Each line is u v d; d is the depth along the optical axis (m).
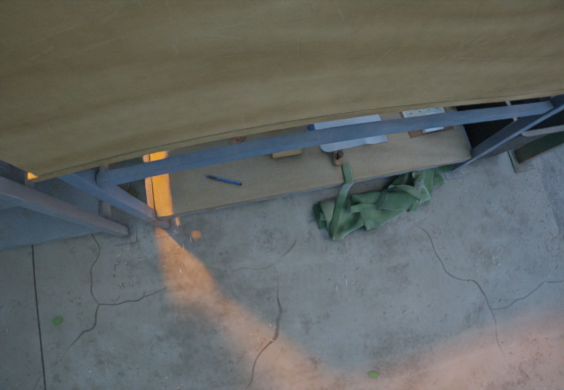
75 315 1.155
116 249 1.232
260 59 0.344
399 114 1.205
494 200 1.348
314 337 1.183
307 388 1.132
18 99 0.289
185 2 0.239
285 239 1.271
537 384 1.148
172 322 1.175
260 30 0.296
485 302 1.231
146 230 1.257
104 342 1.137
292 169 1.132
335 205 1.266
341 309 1.213
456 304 1.227
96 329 1.148
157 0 0.228
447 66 0.419
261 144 0.685
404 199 1.192
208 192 1.101
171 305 1.191
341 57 0.367
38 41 0.229
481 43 0.367
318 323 1.197
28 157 0.412
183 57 0.310
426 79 0.451
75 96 0.317
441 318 1.212
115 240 1.237
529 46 0.389
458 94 0.520
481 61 0.414
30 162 0.428
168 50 0.293
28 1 0.195
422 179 1.275
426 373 1.154
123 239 1.240
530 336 1.197
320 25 0.304
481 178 1.371
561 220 1.340
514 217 1.332
